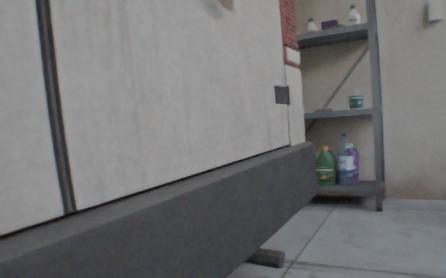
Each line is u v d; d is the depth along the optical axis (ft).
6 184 0.869
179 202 1.403
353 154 6.172
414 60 5.621
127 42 1.297
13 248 0.813
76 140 1.084
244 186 1.946
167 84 1.528
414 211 5.283
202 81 1.795
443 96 5.496
